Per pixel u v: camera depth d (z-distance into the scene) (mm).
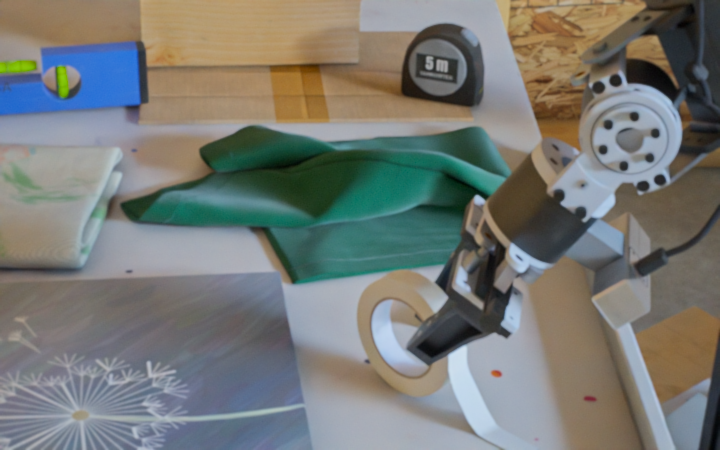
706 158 3070
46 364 958
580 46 3092
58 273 1092
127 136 1296
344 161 1167
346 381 986
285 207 1165
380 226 1164
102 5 1568
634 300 863
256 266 1111
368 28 1540
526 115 1366
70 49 1317
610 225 936
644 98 821
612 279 870
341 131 1321
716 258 2750
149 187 1215
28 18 1528
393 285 948
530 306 1077
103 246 1129
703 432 1401
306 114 1341
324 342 1026
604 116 827
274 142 1210
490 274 877
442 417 955
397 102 1371
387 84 1406
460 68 1347
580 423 955
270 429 907
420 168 1153
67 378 945
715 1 846
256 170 1217
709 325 1647
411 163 1152
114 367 958
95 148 1230
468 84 1355
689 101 888
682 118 3180
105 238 1139
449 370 937
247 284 1054
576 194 850
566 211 864
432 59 1351
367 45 1489
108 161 1202
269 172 1210
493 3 1618
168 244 1135
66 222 1104
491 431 943
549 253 882
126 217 1169
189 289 1045
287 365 968
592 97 840
